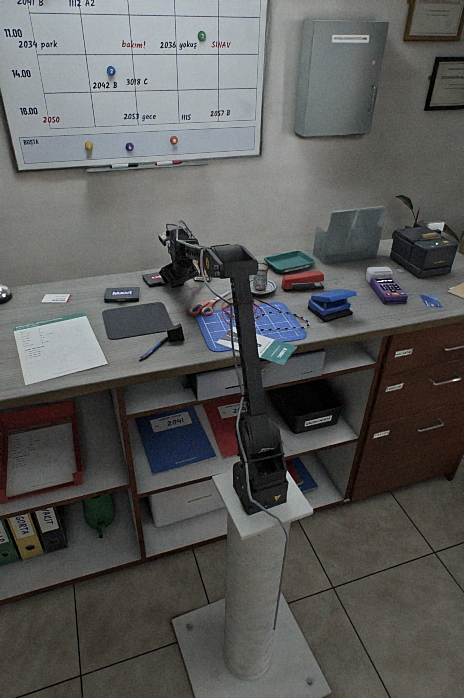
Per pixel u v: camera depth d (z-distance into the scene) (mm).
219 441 1768
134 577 1802
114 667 1556
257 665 1473
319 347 1434
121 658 1578
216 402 1942
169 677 1537
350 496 1995
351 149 2763
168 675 1541
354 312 1556
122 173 2427
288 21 2294
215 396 1435
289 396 1983
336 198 2907
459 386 1800
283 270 1757
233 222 2773
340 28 2279
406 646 1627
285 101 2494
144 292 1633
